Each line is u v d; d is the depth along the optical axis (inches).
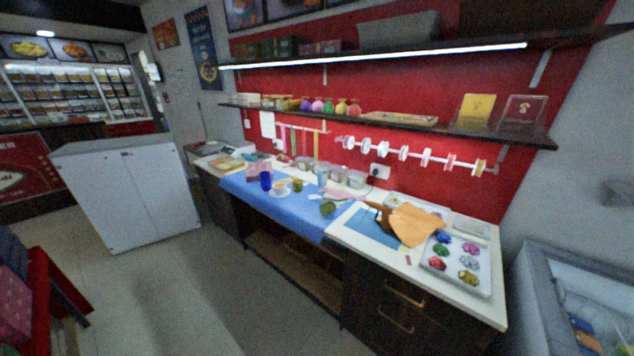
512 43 25.81
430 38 31.85
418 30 30.95
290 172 67.24
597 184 32.20
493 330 26.85
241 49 59.13
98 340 52.43
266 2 59.01
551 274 32.87
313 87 58.97
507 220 41.36
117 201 71.36
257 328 54.96
